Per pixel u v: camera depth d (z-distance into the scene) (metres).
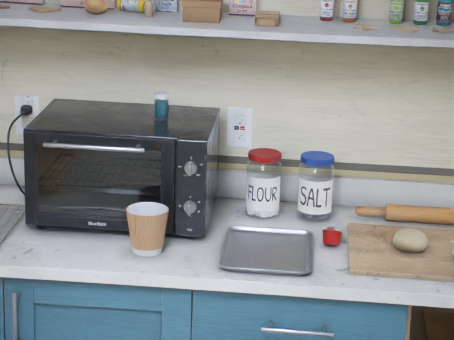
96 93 3.078
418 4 2.846
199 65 3.025
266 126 3.060
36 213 2.786
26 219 2.790
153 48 3.023
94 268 2.596
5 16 2.793
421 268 2.630
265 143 3.075
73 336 2.674
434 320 3.023
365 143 3.048
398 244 2.714
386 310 2.567
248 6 2.912
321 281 2.566
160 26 2.743
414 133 3.026
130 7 2.906
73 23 2.759
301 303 2.582
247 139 3.071
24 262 2.619
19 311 2.659
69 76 3.071
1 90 3.102
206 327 2.625
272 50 2.993
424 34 2.742
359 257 2.682
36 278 2.604
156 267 2.613
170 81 3.047
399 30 2.781
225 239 2.760
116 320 2.651
